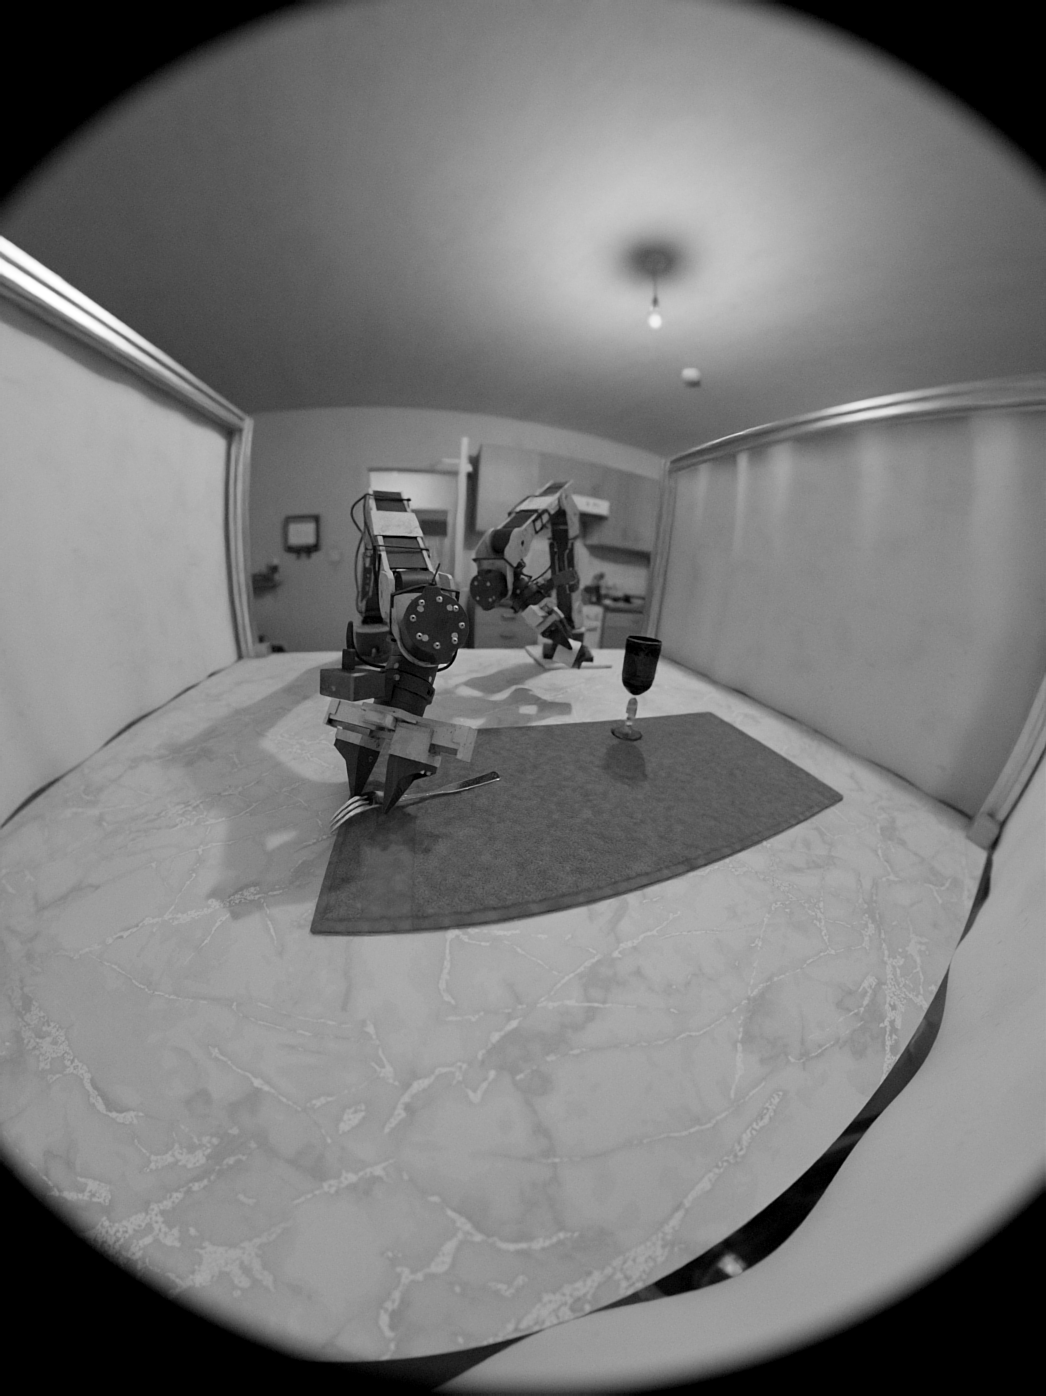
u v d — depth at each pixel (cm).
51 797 15.6
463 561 272.0
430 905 20.9
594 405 203.4
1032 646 17.2
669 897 22.8
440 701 58.3
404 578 33.1
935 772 30.9
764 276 58.6
